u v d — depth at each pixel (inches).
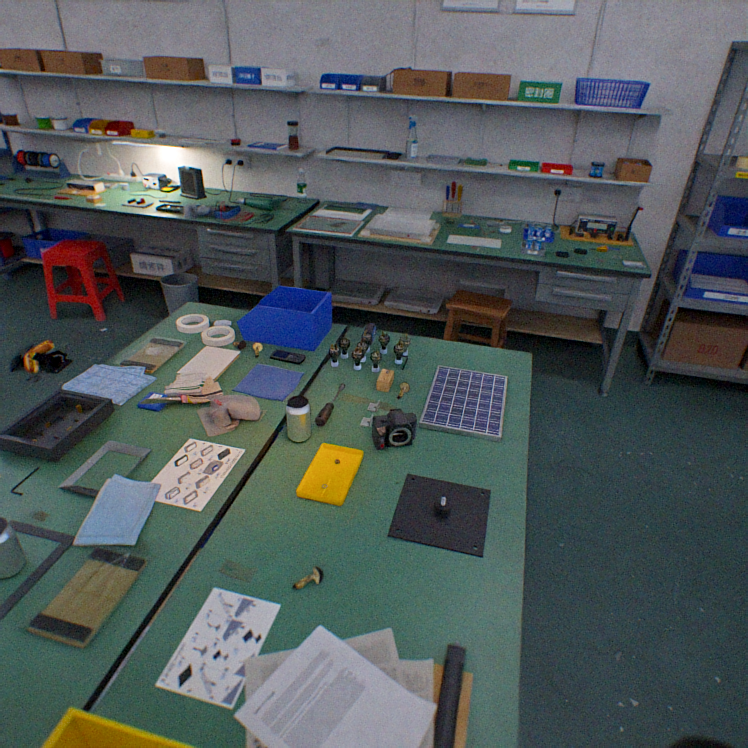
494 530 51.41
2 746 34.74
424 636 42.10
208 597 44.30
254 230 127.89
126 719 36.34
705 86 116.88
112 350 138.13
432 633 42.33
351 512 52.72
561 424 118.06
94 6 140.14
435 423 64.24
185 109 147.61
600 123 125.11
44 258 144.08
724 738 65.52
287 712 36.97
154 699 37.48
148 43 141.38
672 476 105.05
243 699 37.68
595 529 92.94
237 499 53.65
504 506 54.10
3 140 166.48
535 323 142.92
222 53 138.06
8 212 179.54
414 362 77.29
